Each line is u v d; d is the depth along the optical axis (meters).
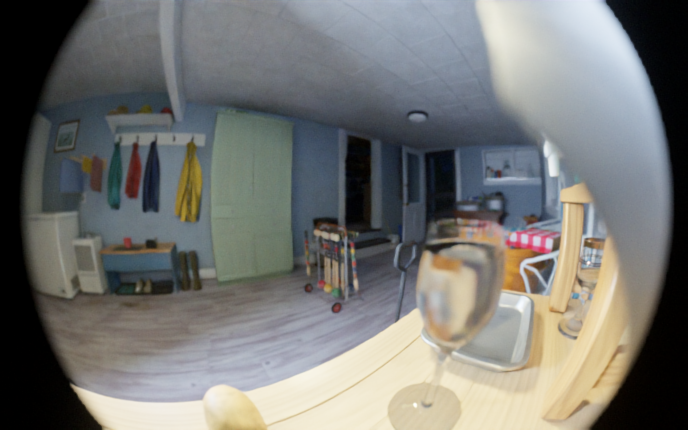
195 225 1.882
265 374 0.773
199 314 1.202
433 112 2.158
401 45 1.044
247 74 1.400
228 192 1.813
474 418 0.068
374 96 1.932
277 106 2.227
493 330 0.169
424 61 1.185
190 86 1.364
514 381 0.086
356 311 1.540
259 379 0.726
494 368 0.107
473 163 3.390
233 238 1.845
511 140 2.497
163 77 1.205
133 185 1.298
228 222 1.813
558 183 0.976
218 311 1.321
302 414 0.094
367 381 0.134
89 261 0.697
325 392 0.121
